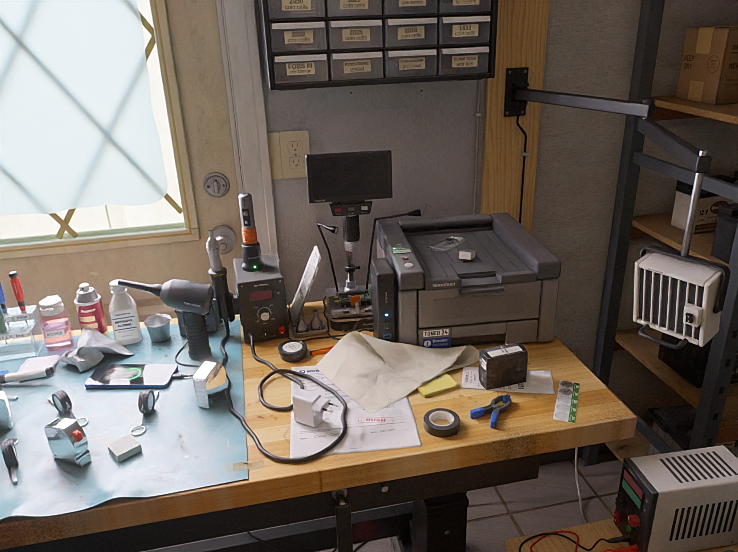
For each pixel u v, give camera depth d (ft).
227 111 4.951
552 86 5.347
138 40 4.623
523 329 4.219
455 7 4.509
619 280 6.110
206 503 3.120
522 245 4.329
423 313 4.072
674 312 3.523
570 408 3.616
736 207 4.779
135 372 4.043
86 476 3.195
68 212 5.026
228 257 5.420
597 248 6.087
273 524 3.357
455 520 4.643
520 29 5.037
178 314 4.122
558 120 5.480
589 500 6.527
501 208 5.624
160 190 5.063
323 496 3.356
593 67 5.360
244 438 3.439
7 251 4.961
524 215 5.702
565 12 5.125
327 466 3.223
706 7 5.370
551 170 5.654
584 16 5.172
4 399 3.511
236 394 3.834
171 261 5.325
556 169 5.660
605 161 5.736
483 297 4.079
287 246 5.393
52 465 3.281
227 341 4.449
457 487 3.541
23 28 4.443
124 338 4.412
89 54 4.589
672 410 6.195
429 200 5.511
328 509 3.399
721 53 4.882
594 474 6.880
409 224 4.819
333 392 3.803
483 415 3.574
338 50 4.358
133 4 4.529
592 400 3.686
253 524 3.328
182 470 3.215
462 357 4.151
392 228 4.727
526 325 4.210
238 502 3.160
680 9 5.327
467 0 4.416
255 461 3.273
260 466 3.236
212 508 3.140
